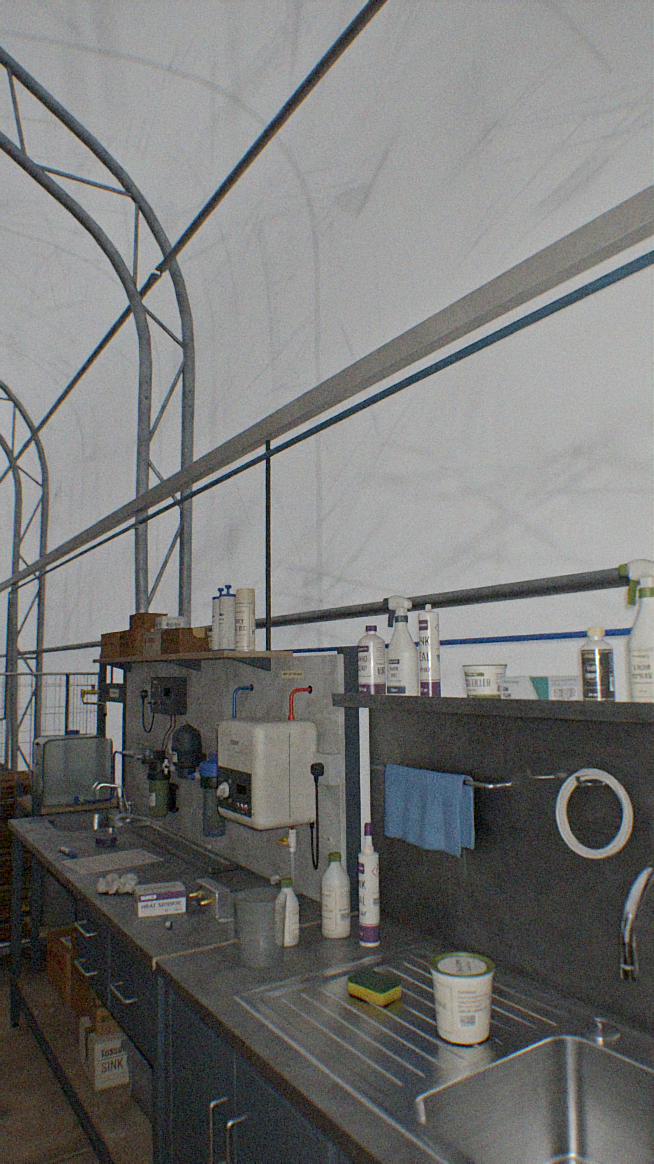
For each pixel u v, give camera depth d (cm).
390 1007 137.2
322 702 206.6
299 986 146.6
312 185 312.6
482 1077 112.8
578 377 192.6
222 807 207.5
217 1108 135.0
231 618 241.8
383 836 190.9
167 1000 157.8
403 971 154.2
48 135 414.2
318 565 295.2
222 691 261.8
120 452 533.5
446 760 172.8
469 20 230.7
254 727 196.2
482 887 160.3
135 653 301.1
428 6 242.2
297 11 283.2
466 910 163.9
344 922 174.6
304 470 309.7
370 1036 126.0
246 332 366.1
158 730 313.2
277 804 194.5
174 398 445.3
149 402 399.0
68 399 634.7
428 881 175.2
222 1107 133.3
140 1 318.3
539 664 197.8
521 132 213.7
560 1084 121.1
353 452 279.1
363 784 261.2
